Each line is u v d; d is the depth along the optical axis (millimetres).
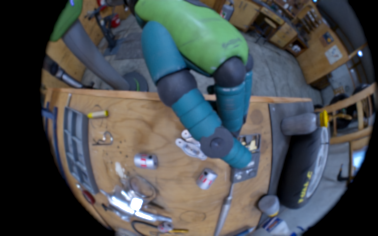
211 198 138
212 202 133
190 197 130
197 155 164
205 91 1187
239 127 60
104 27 599
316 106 1348
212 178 137
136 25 1284
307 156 131
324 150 177
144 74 1053
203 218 103
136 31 1236
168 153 160
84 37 137
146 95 186
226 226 90
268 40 2072
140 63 1081
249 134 200
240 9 1342
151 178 128
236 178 157
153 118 176
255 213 121
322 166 136
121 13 1067
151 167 119
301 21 1488
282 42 2002
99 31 795
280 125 245
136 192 71
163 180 134
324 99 2691
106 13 728
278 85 1634
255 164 173
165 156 157
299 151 165
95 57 284
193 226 81
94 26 588
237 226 89
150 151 151
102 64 370
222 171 171
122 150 130
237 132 62
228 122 55
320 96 2820
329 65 1239
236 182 153
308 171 100
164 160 153
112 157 112
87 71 737
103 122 131
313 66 1916
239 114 53
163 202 107
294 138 223
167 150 162
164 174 141
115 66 956
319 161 132
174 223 76
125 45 1088
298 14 1311
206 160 174
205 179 136
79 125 87
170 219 67
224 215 110
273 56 1966
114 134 135
